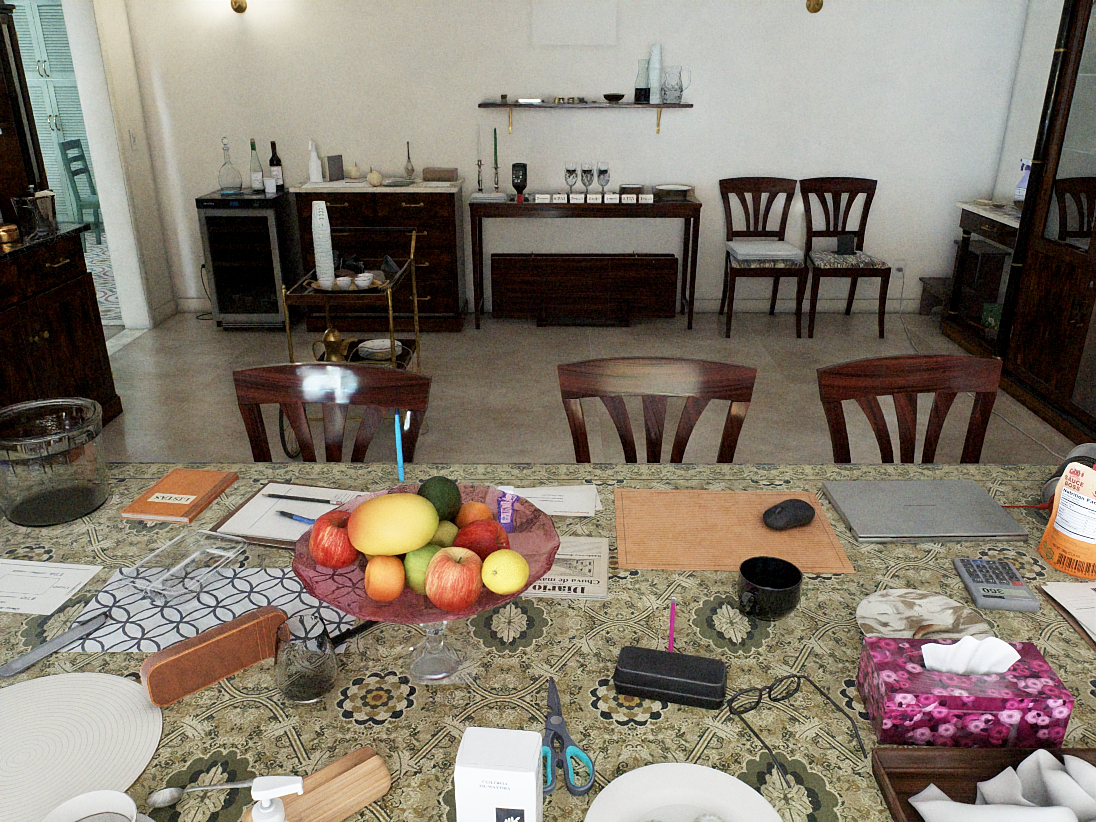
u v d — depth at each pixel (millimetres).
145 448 3862
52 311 3690
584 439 2198
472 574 1099
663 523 1698
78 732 1171
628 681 1230
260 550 1612
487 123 5499
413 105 5461
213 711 1214
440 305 5452
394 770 1113
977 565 1534
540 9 5253
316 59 5362
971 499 1756
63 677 1275
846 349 5185
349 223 5263
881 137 5523
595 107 5235
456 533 1235
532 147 5553
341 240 5301
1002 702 1120
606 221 5727
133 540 1645
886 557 1590
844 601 1461
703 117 5481
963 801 1059
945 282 5697
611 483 1867
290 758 1132
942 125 5494
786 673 1289
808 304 5922
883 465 1938
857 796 1074
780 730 1180
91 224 8642
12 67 4001
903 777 1095
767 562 1458
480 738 935
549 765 1105
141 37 5319
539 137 5530
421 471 1915
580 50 5338
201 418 4185
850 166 5590
